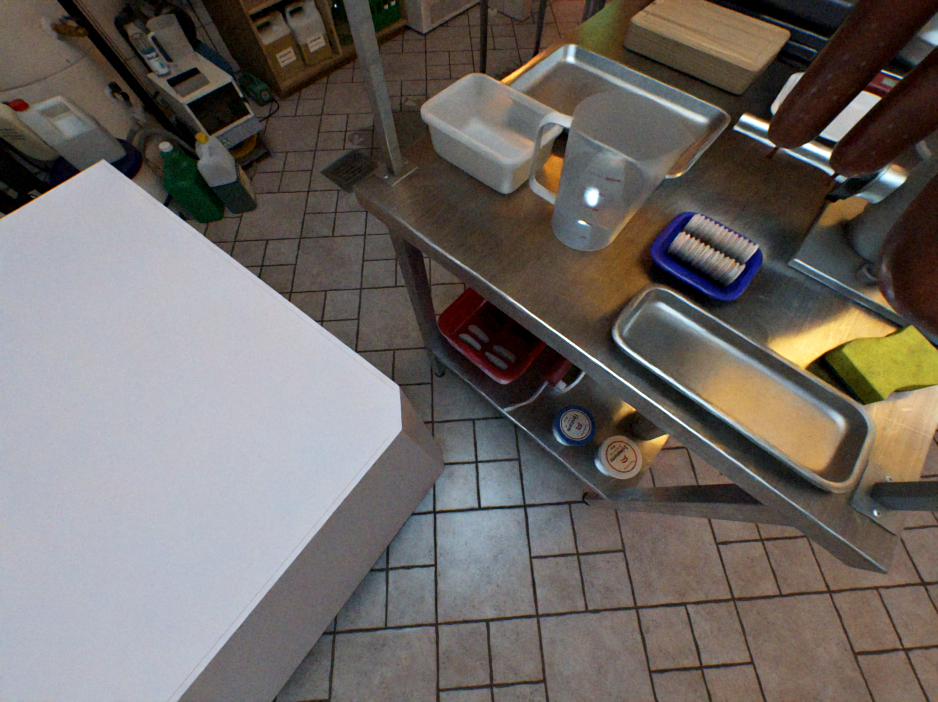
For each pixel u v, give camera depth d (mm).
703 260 437
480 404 1289
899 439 375
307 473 416
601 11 738
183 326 496
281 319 501
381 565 1080
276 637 520
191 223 1642
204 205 1555
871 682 969
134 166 1365
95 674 340
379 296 1480
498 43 2274
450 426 1256
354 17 359
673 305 434
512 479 1183
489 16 2412
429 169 542
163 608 362
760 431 376
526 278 459
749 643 1004
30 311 506
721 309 441
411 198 517
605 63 628
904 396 395
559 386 1002
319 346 484
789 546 1104
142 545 385
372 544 769
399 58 2202
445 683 966
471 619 1025
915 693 960
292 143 1873
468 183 530
